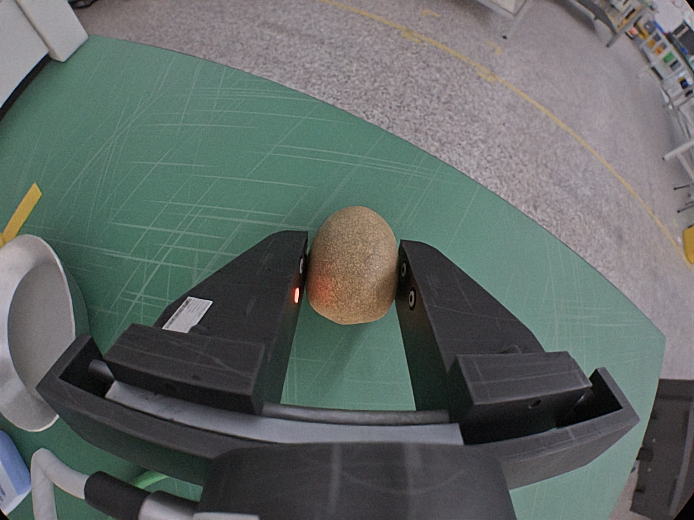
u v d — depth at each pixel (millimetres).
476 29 1449
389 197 159
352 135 166
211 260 139
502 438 53
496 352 64
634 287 1107
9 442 80
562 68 1523
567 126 1317
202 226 142
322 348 135
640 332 161
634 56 2291
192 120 158
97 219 135
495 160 1143
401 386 134
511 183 1124
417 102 1168
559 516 117
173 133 154
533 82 1376
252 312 72
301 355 133
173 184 146
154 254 135
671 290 1170
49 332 107
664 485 549
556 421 52
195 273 136
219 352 51
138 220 138
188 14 1211
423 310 81
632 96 1746
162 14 1204
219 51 1137
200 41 1149
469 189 167
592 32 2041
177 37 1149
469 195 166
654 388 150
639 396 147
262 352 52
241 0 1276
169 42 1135
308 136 163
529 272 159
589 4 1919
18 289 107
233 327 66
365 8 1347
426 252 112
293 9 1279
